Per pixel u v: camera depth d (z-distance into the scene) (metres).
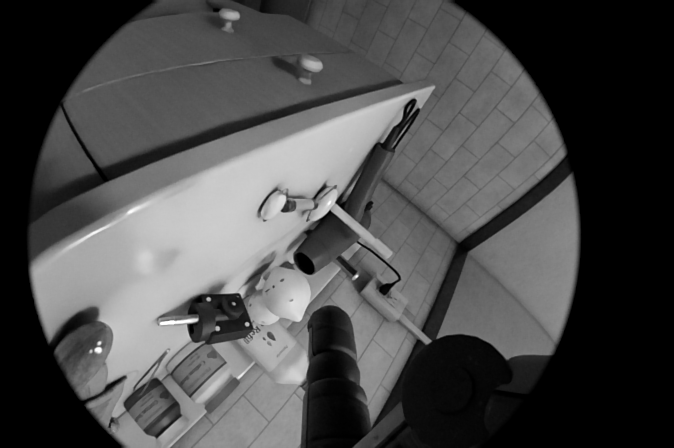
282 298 0.333
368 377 0.550
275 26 0.426
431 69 0.693
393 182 0.991
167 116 0.192
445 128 0.762
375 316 0.646
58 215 0.097
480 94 0.644
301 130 0.191
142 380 0.319
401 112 0.376
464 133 0.731
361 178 0.426
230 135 0.162
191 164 0.138
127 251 0.127
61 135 0.149
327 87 0.317
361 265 0.728
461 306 0.772
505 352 0.720
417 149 0.860
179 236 0.158
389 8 0.661
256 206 0.217
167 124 0.186
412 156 0.885
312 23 0.839
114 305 0.150
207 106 0.215
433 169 0.859
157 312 0.210
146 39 0.265
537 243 0.741
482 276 0.890
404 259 0.797
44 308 0.098
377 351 0.593
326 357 0.077
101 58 0.218
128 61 0.225
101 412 0.234
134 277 0.148
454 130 0.747
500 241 0.830
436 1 0.566
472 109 0.680
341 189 0.441
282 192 0.216
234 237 0.228
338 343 0.081
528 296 0.846
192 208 0.148
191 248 0.181
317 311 0.097
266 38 0.368
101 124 0.166
